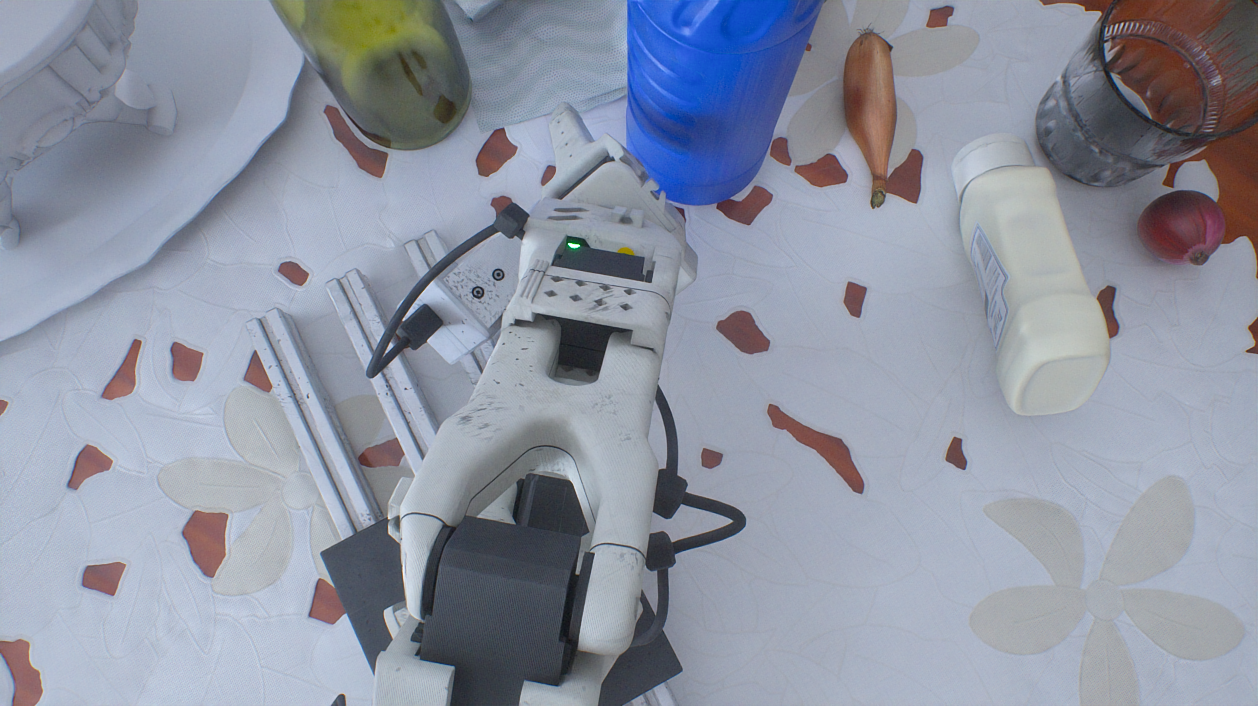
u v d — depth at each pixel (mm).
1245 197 492
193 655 443
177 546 454
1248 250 484
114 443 465
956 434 465
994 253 419
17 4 351
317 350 475
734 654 443
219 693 440
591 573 190
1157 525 455
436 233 468
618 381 251
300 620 447
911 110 502
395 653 193
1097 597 447
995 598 448
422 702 186
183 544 455
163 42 507
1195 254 450
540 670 189
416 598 188
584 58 505
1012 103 503
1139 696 438
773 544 453
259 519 457
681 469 461
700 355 474
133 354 476
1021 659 442
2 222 469
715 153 417
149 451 464
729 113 376
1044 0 517
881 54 474
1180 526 454
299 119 503
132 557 453
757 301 480
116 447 465
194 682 441
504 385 242
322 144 499
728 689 439
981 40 511
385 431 466
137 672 442
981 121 501
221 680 441
